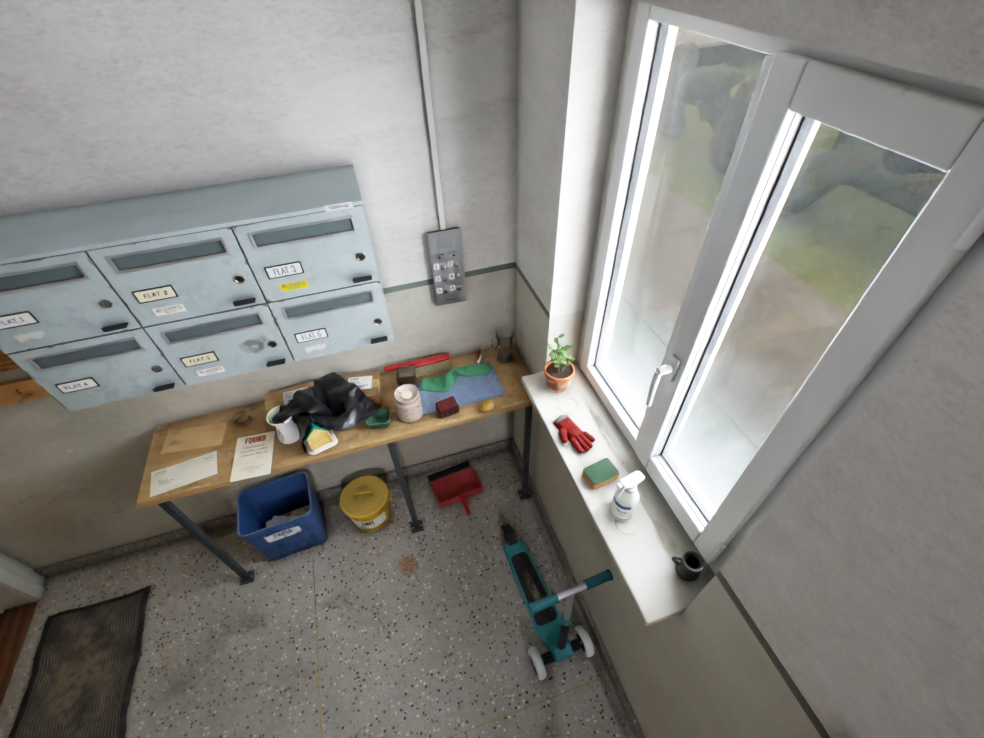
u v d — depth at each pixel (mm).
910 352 494
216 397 1785
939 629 535
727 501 1025
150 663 1934
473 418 1782
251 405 1851
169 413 1770
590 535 1687
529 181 1427
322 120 1252
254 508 2218
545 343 1654
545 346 1662
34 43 993
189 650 1963
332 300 1363
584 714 1765
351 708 1802
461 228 1601
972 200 493
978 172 483
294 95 1195
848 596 648
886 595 590
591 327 1541
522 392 1852
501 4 1194
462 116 1352
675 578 1185
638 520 1298
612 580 1575
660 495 1349
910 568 551
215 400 1793
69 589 2159
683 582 1177
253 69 1134
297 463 1655
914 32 425
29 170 1139
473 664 1893
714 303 928
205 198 1221
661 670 1354
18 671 1929
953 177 504
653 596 1156
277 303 1315
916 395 498
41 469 1772
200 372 1395
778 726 875
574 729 1734
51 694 1862
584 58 1022
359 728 1758
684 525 1228
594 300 1471
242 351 1389
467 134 1391
